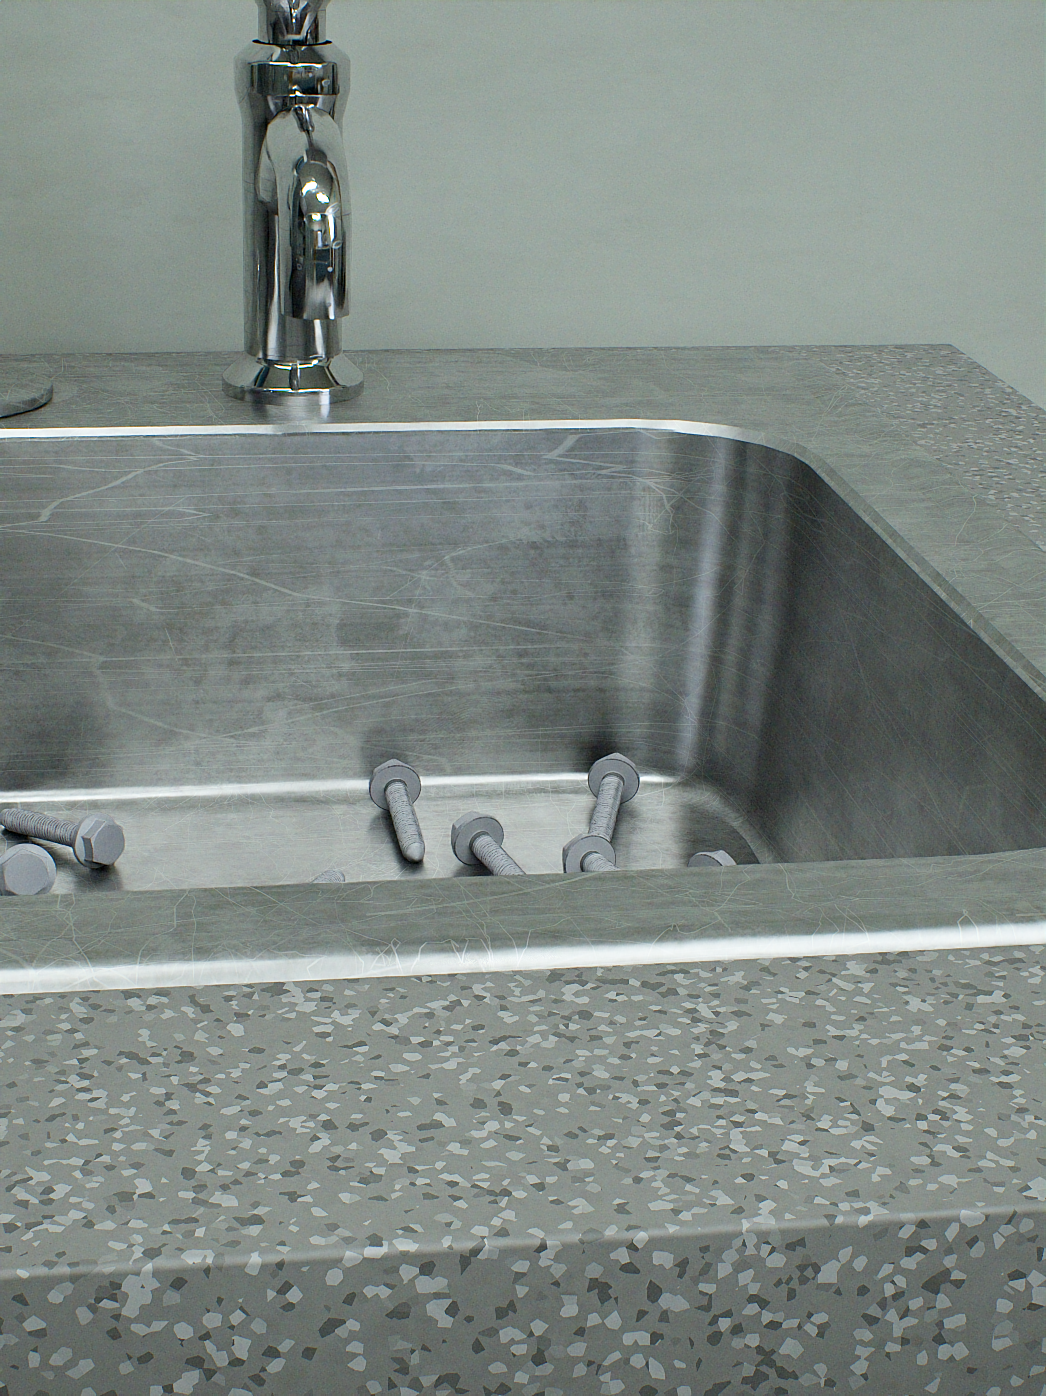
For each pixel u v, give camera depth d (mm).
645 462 851
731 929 481
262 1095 426
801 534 818
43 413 838
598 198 956
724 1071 437
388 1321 387
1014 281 993
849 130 962
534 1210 394
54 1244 382
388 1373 391
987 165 975
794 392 891
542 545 854
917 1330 403
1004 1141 417
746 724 851
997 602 676
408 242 951
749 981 470
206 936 472
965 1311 404
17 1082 428
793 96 954
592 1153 411
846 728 762
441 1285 387
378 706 858
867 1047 447
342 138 848
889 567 732
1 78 908
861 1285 399
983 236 984
